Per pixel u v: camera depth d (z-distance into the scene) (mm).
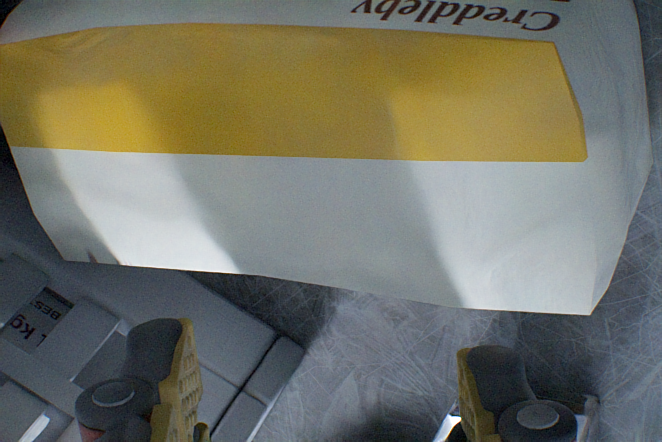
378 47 361
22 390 466
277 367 510
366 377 528
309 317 522
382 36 359
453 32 354
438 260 390
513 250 380
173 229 424
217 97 388
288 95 378
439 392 517
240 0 385
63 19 409
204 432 295
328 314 517
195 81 389
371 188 385
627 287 458
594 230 369
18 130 429
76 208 437
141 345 277
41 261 502
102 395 260
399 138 372
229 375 499
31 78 415
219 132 395
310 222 401
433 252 389
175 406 266
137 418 253
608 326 470
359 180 385
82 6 409
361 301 507
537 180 365
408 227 388
